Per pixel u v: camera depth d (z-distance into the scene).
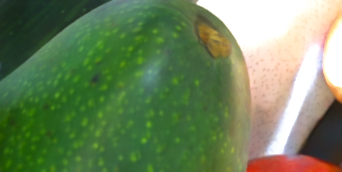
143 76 0.116
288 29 0.339
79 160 0.115
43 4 0.212
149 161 0.116
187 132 0.118
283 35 0.339
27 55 0.207
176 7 0.124
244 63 0.132
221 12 0.303
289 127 0.384
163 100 0.116
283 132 0.382
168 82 0.117
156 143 0.116
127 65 0.116
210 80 0.121
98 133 0.115
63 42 0.124
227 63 0.125
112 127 0.115
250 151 0.371
